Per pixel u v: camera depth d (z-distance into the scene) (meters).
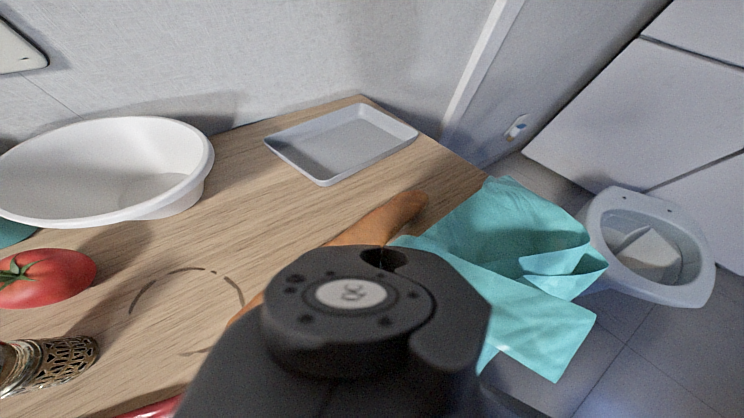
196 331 0.198
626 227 0.916
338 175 0.275
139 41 0.222
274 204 0.274
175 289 0.215
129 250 0.232
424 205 0.262
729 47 0.741
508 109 0.889
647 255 0.855
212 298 0.213
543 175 1.436
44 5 0.180
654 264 0.838
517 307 0.155
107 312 0.201
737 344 0.962
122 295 0.209
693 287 0.681
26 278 0.171
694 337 0.965
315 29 0.296
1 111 0.212
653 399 0.835
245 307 0.190
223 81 0.288
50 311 0.198
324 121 0.344
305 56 0.317
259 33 0.268
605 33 0.796
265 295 0.061
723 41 0.742
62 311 0.199
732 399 0.853
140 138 0.255
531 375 0.848
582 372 0.865
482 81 0.619
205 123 0.319
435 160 0.336
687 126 0.909
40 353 0.152
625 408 0.814
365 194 0.292
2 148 0.232
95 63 0.218
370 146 0.339
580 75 1.021
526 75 0.732
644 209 0.837
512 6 0.424
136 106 0.262
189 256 0.233
